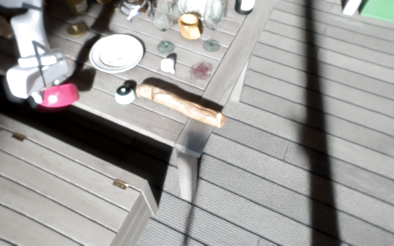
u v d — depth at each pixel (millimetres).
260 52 2200
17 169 1151
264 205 1551
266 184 1617
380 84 2055
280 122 1850
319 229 1493
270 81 2040
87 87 1014
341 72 2108
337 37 2317
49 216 1056
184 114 956
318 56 2192
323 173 1665
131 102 989
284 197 1579
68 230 1031
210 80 1065
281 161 1697
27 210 1066
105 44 1115
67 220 1050
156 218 1495
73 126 1783
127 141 1739
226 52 1152
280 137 1801
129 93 967
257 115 1874
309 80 2056
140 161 1668
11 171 1146
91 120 1812
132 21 1217
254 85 2015
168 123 942
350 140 1793
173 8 1275
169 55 1116
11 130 1248
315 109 1922
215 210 1527
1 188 1109
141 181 1139
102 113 958
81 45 1129
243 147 1740
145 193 1187
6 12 1214
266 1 1323
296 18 2434
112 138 1746
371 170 1686
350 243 1462
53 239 1014
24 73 769
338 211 1548
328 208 1555
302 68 2121
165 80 1045
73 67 1064
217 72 1074
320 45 2260
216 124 924
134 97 993
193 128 935
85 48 1120
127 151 1701
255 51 2203
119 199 1097
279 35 2311
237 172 1650
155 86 985
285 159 1706
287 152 1732
